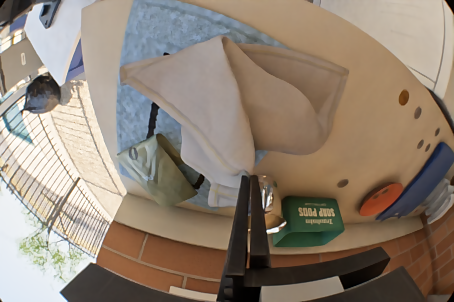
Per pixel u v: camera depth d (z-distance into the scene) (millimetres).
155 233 309
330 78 146
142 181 257
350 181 253
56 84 1010
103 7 107
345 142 201
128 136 236
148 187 263
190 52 130
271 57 144
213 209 347
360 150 205
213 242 316
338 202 300
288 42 134
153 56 153
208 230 335
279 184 275
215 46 114
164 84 142
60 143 1699
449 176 186
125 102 195
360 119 173
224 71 115
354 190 270
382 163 214
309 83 154
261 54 143
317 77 148
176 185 260
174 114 146
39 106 878
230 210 349
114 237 289
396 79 120
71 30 146
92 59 154
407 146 178
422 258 209
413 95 121
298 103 142
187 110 139
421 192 246
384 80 128
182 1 114
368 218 353
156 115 206
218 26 129
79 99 1187
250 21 126
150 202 361
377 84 136
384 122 165
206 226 342
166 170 241
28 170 3332
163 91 144
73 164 1999
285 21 120
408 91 121
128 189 354
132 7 112
